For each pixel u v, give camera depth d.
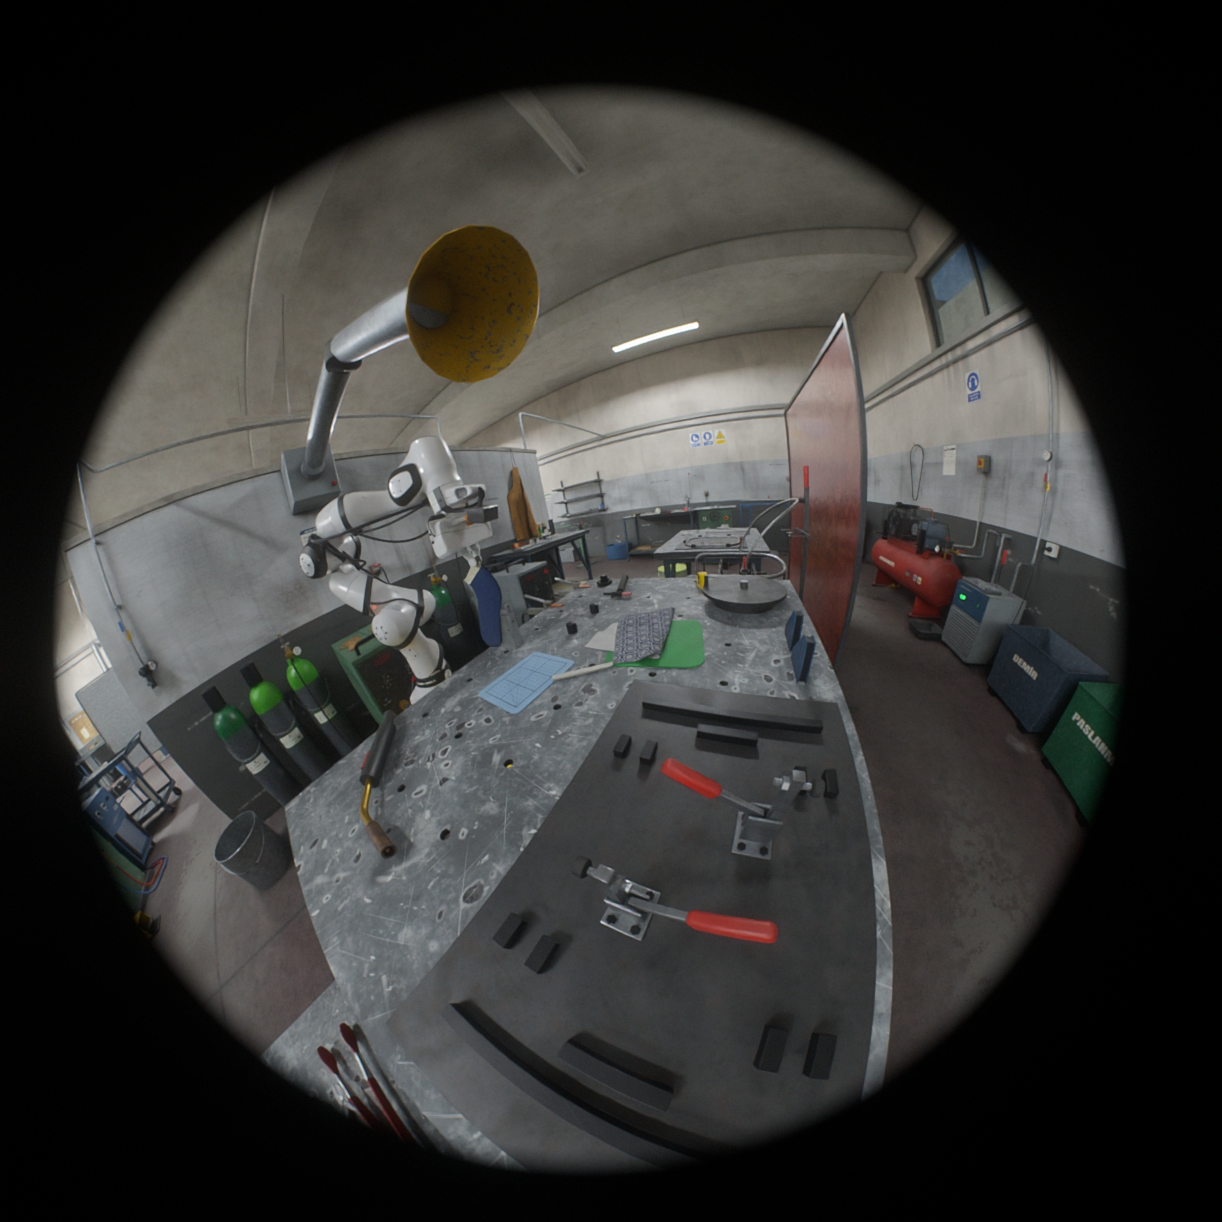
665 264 1.451
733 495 4.315
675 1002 0.088
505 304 0.338
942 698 0.859
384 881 0.187
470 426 5.582
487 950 0.134
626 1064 0.052
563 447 5.402
